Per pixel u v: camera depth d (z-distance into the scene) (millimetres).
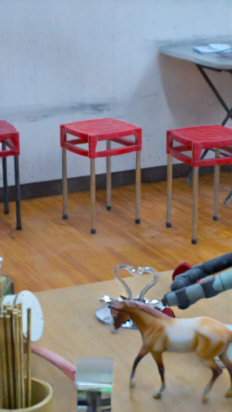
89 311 1676
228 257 1196
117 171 5011
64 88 4744
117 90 4880
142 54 4884
